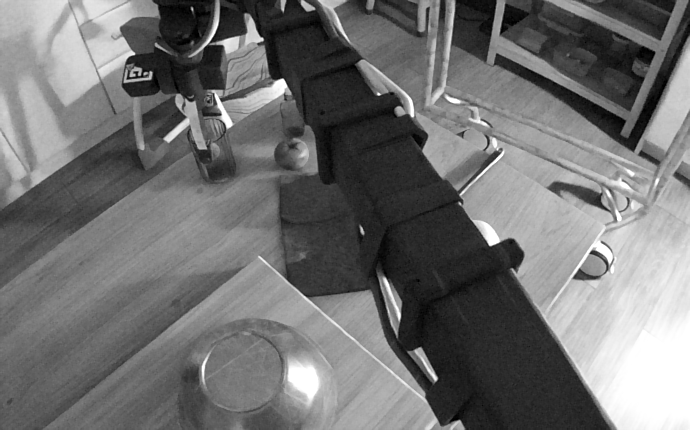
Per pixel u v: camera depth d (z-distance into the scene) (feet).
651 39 4.810
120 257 2.492
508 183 2.706
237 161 2.889
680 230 4.906
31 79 4.745
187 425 1.758
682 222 4.973
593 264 4.461
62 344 2.181
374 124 0.944
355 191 0.907
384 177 0.858
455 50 7.074
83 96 5.365
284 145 2.737
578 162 5.587
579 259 2.375
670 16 4.478
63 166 5.900
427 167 0.869
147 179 5.669
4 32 4.237
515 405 0.597
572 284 4.579
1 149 4.888
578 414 0.582
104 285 2.387
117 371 2.003
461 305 0.692
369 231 0.842
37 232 5.240
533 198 2.633
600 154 4.448
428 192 0.826
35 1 4.306
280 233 2.552
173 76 1.945
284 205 2.650
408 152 0.893
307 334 2.098
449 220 0.795
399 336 0.824
